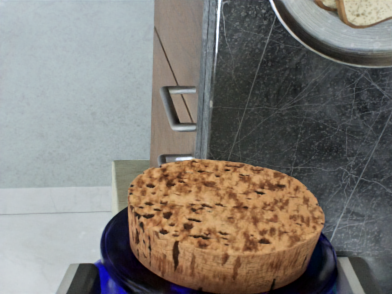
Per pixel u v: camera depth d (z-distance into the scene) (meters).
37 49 1.413
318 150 0.630
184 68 0.929
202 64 0.633
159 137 1.243
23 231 1.579
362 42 0.590
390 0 0.551
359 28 0.558
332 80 0.603
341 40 0.587
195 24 0.834
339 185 0.647
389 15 0.556
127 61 1.445
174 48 1.025
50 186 1.541
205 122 0.622
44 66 1.429
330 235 0.669
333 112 0.616
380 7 0.552
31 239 1.589
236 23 0.572
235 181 0.258
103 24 1.408
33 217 1.567
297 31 0.572
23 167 1.515
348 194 0.653
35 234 1.585
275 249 0.222
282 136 0.620
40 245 1.599
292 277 0.235
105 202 1.574
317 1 0.556
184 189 0.249
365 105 0.617
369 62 0.587
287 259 0.226
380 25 0.586
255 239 0.226
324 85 0.604
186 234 0.225
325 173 0.640
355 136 0.628
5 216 1.558
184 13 0.921
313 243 0.234
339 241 0.673
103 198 1.569
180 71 0.967
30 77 1.435
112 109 1.484
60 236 1.595
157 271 0.232
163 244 0.224
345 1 0.547
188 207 0.239
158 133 1.259
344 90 0.609
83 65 1.437
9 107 1.455
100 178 1.548
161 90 0.826
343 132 0.625
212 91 0.595
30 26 1.392
